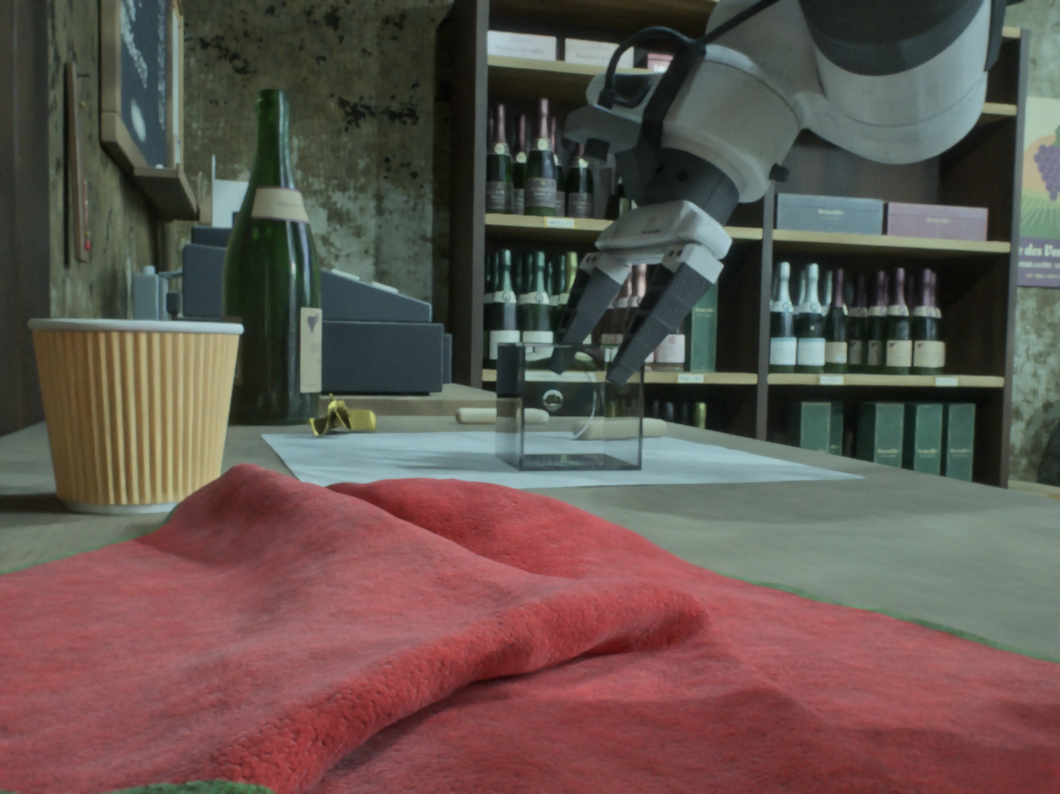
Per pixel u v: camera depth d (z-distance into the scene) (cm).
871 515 47.3
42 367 43.4
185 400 43.7
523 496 34.1
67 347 42.1
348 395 145.1
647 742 18.0
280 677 19.7
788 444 308.9
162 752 17.0
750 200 67.1
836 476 61.3
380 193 291.9
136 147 160.2
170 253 254.1
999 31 58.3
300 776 16.0
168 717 18.8
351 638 21.9
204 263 137.8
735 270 303.8
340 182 288.8
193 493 40.3
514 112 299.7
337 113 287.5
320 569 28.3
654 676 21.6
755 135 62.0
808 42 62.9
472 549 32.2
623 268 69.2
